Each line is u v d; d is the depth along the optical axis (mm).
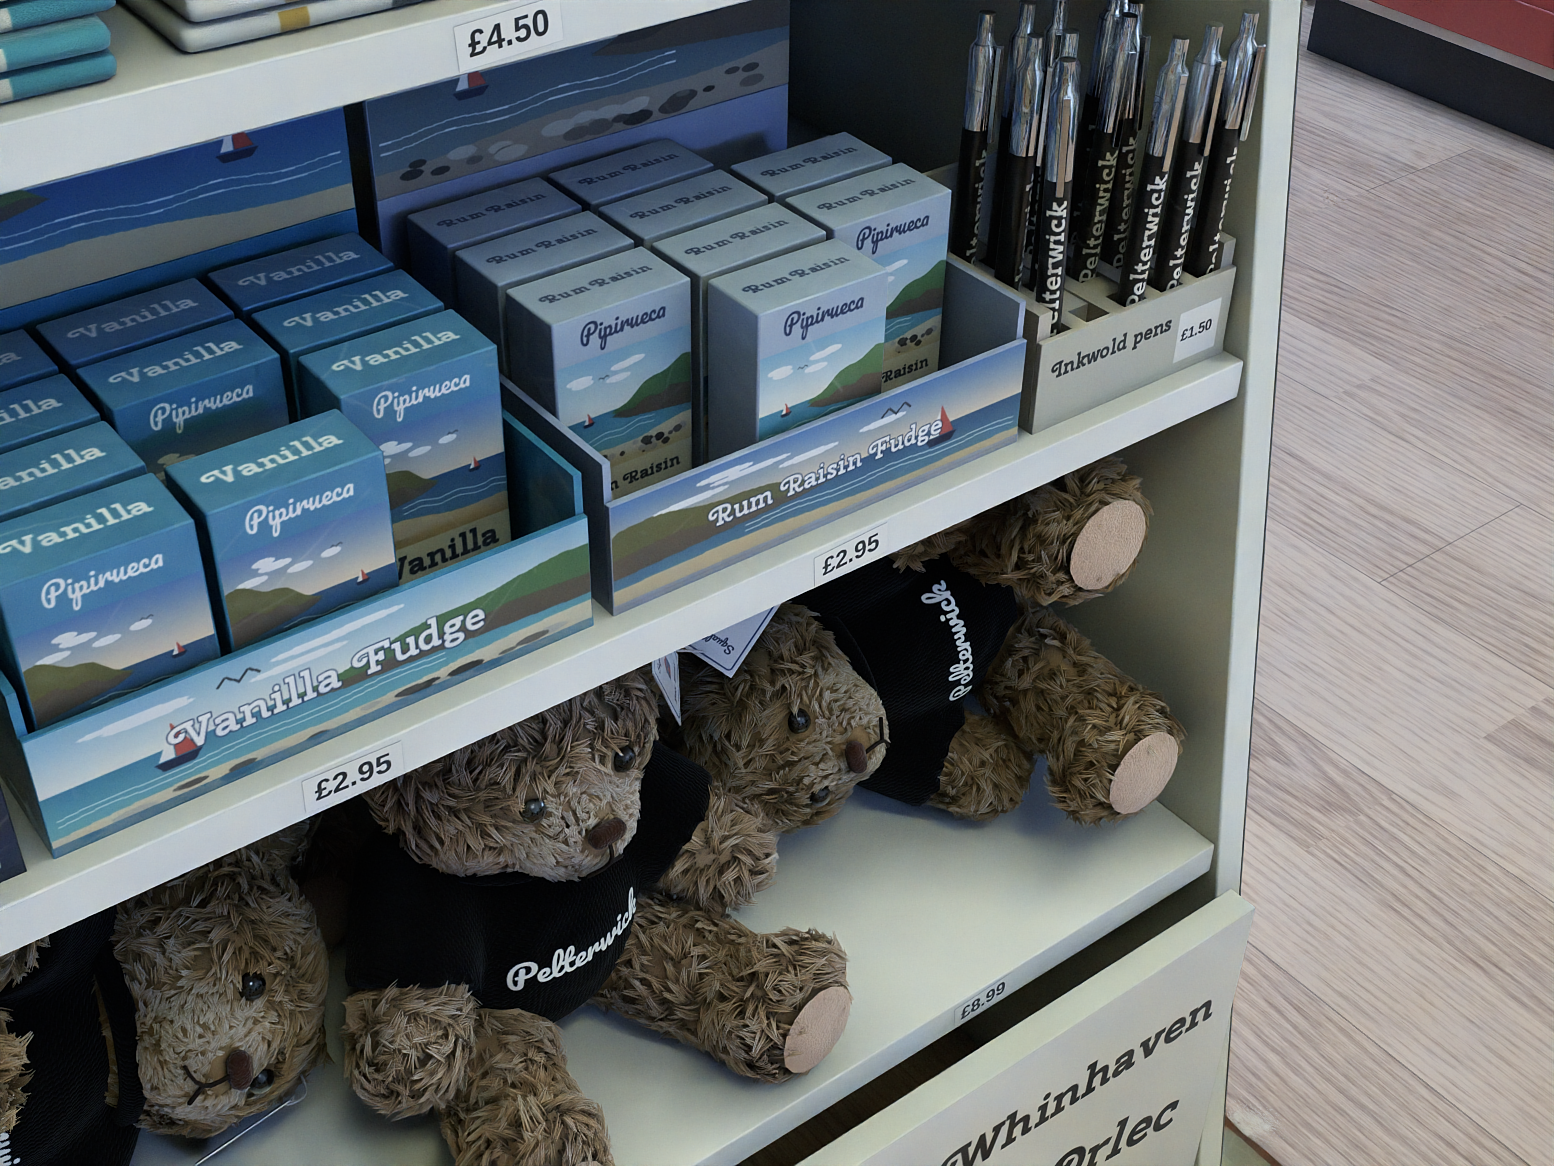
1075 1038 871
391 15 528
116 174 629
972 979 860
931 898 899
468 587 611
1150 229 739
